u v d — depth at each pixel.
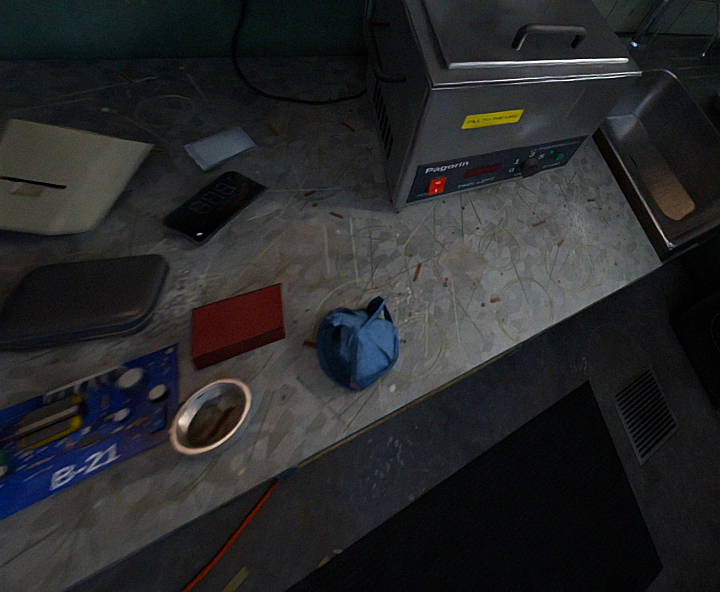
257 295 0.446
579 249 0.724
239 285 0.484
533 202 0.748
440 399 1.130
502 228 0.685
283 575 0.828
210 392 0.396
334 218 0.580
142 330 0.422
